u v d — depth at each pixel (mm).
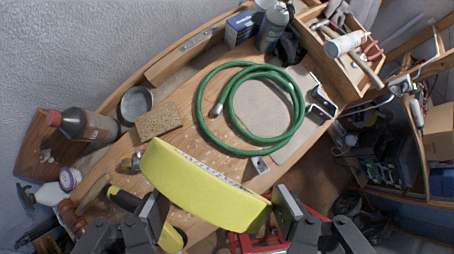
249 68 406
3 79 78
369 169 982
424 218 502
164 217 99
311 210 671
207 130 391
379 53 402
